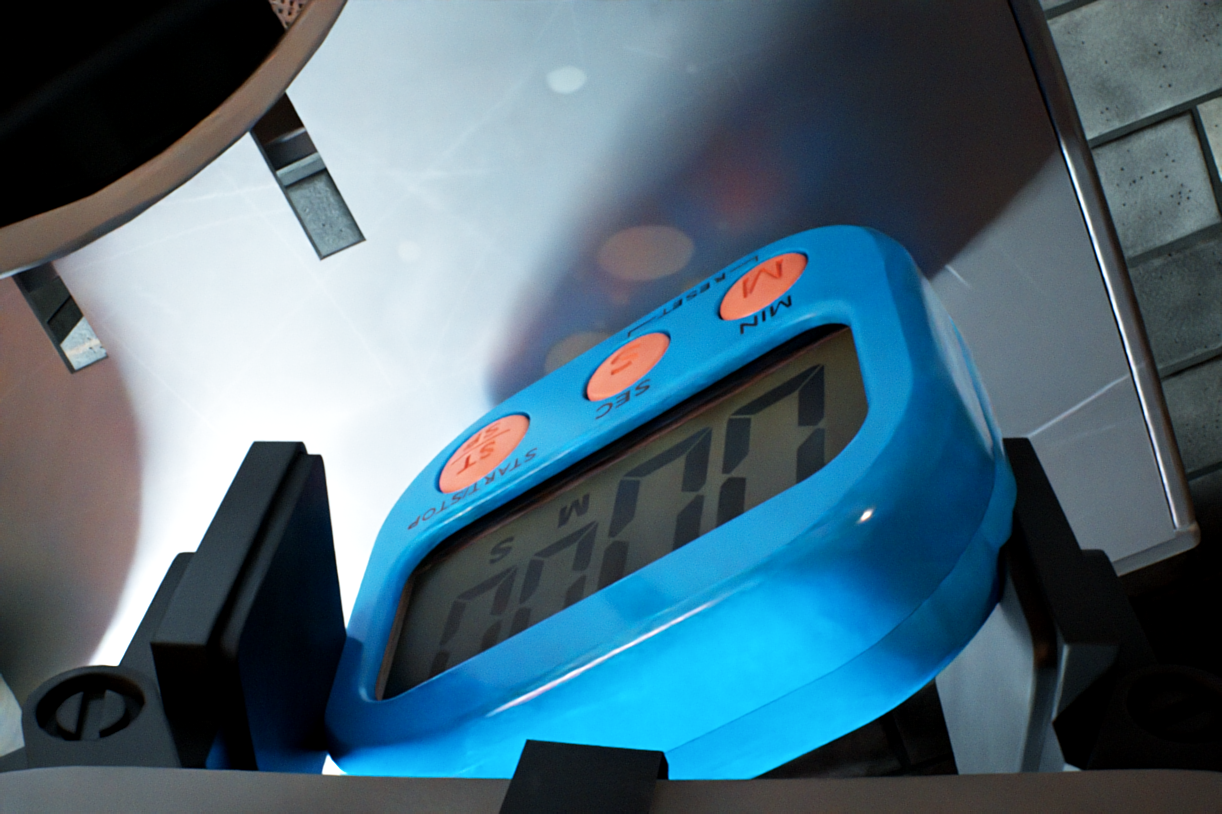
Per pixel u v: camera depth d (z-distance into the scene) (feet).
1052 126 0.565
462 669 0.456
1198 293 3.570
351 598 0.690
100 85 0.281
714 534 0.428
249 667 0.401
